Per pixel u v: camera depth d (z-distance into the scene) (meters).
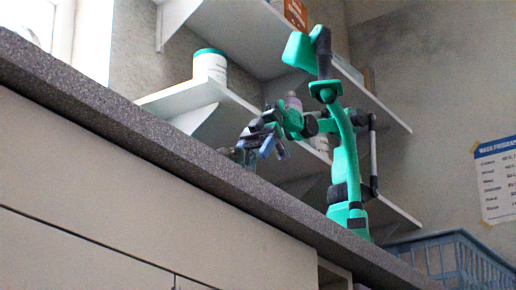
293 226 1.451
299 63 1.774
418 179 3.099
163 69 2.325
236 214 1.350
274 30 2.509
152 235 1.159
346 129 1.837
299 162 2.467
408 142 3.175
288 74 2.733
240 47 2.587
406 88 3.263
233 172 1.297
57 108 1.057
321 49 1.758
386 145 3.222
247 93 2.682
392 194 3.134
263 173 2.530
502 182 2.919
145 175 1.179
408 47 3.325
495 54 3.109
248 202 1.349
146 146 1.160
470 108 3.087
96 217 1.073
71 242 1.025
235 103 2.140
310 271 1.507
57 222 1.013
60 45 2.192
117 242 1.095
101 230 1.075
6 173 0.964
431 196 3.047
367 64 3.401
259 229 1.397
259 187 1.351
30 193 0.988
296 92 2.844
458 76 3.160
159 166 1.219
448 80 3.177
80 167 1.071
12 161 0.977
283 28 2.500
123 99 1.114
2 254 0.930
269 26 2.489
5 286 0.922
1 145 0.968
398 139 3.203
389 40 3.385
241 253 1.334
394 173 3.161
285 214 1.401
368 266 1.660
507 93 3.029
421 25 3.328
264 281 1.370
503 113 3.010
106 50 2.152
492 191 2.927
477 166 2.990
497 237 2.862
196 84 2.053
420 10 3.356
